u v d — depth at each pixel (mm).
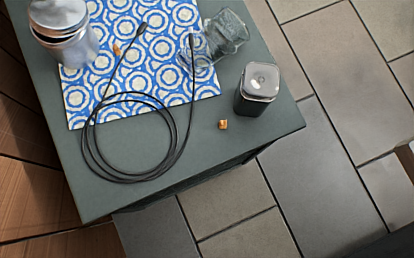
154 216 1173
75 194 579
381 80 1304
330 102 1279
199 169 594
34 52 634
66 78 620
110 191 582
